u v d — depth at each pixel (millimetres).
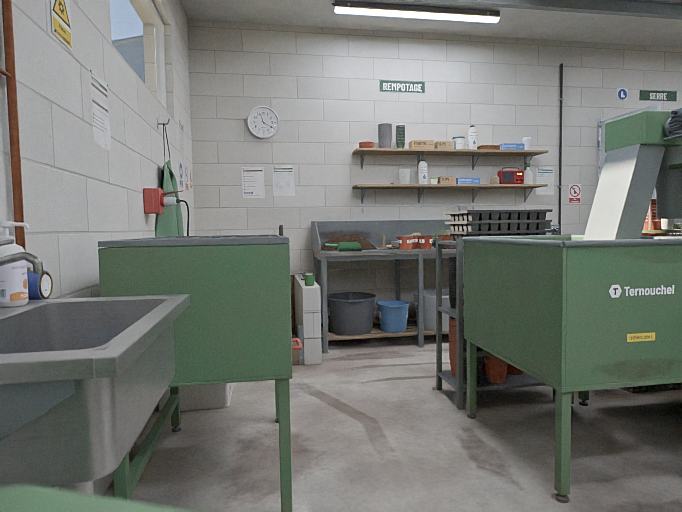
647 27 4447
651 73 4922
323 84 4350
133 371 788
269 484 1833
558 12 4101
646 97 4924
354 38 4375
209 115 4195
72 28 1600
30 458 643
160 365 985
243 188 4279
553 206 4817
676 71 4971
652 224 2339
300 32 4288
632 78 4888
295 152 4342
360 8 3834
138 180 2387
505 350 2025
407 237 3816
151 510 228
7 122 1178
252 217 4309
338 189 4430
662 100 4958
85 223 1671
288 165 4337
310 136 4357
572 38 4681
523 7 3750
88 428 656
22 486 222
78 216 1610
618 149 2113
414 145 4316
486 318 2194
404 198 4544
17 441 639
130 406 766
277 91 4283
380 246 4349
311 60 4319
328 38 4334
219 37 4171
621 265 1656
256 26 4220
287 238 1491
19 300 1045
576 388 1653
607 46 4818
